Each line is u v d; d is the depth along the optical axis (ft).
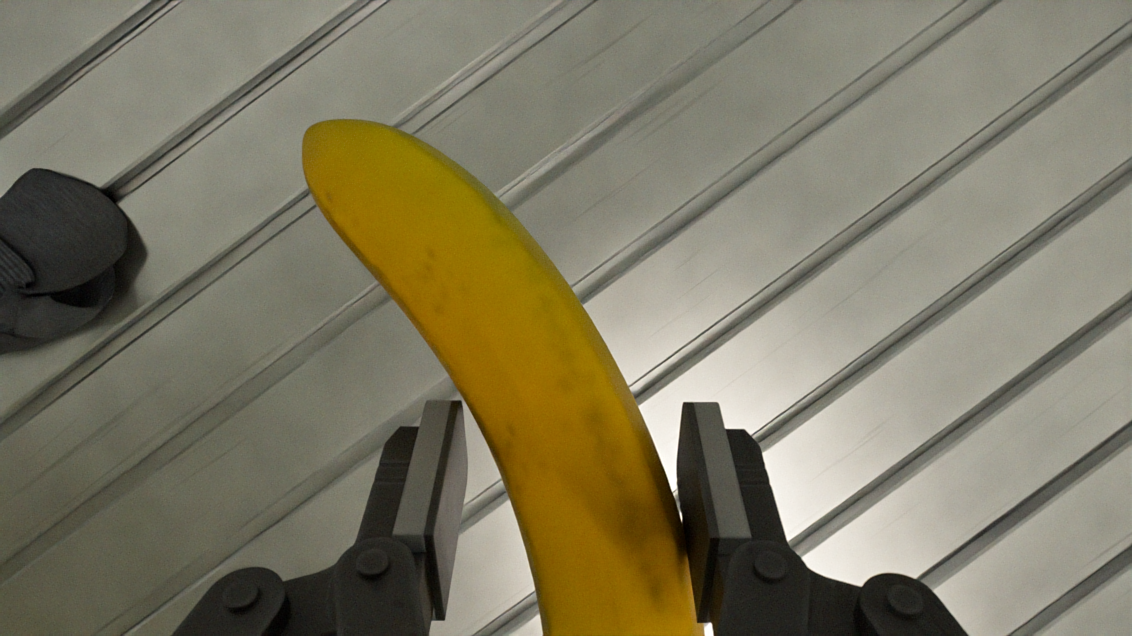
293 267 1.195
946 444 1.271
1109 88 1.222
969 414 1.296
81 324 1.138
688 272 1.219
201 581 1.229
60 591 1.221
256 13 1.162
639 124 1.198
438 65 1.179
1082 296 1.247
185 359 1.199
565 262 1.210
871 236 1.226
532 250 0.499
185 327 1.195
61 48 1.155
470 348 0.482
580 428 0.471
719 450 0.465
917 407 1.251
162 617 1.230
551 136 1.194
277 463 1.218
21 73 1.156
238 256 1.229
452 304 0.483
